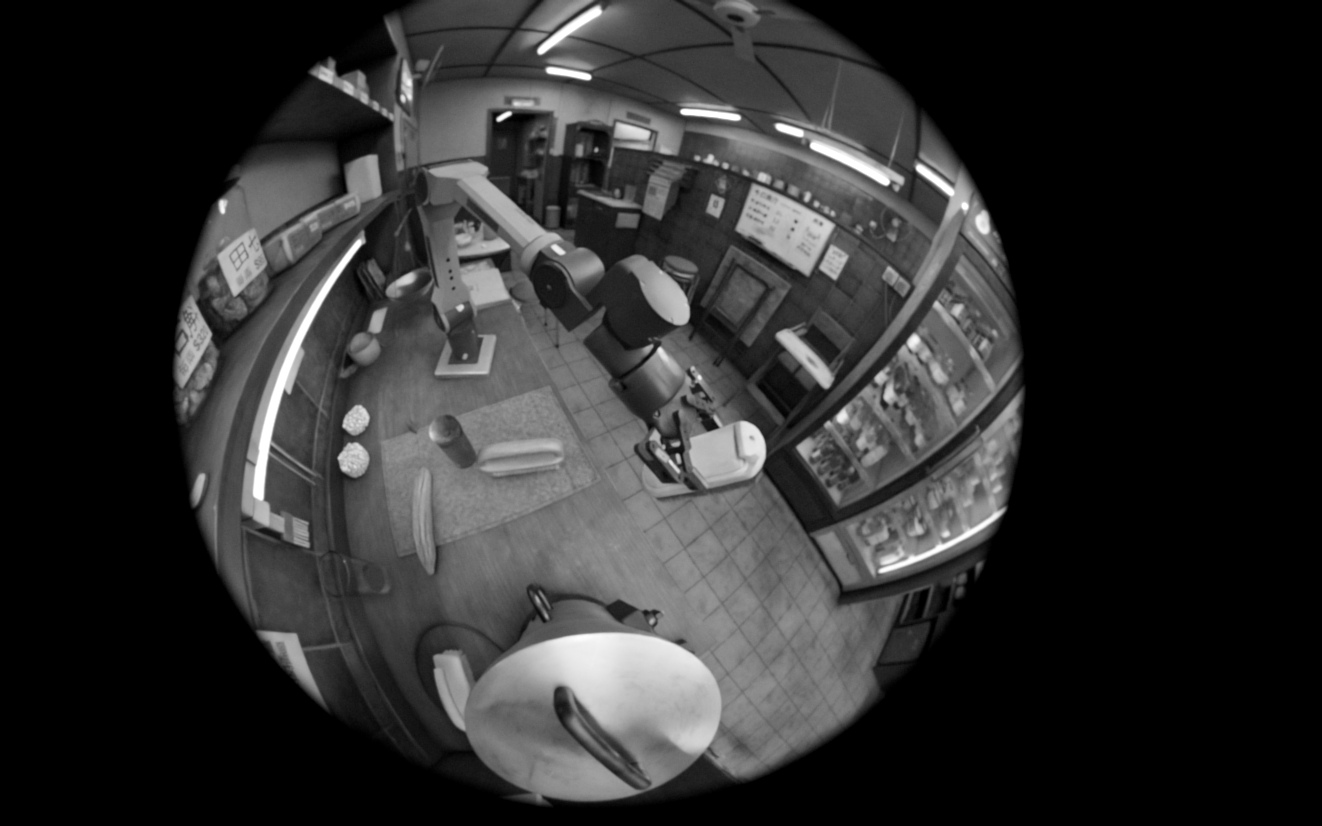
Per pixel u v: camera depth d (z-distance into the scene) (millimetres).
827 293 1173
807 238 1141
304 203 225
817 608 787
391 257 701
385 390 484
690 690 76
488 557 327
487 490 397
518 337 663
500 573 314
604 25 588
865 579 666
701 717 58
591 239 2746
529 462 405
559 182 3414
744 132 2428
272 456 141
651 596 320
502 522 366
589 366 1823
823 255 1099
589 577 333
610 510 414
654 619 219
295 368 257
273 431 173
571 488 427
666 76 1413
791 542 1113
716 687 75
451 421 352
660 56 984
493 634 243
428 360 565
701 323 2070
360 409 412
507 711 57
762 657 644
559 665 88
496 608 274
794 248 1255
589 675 85
